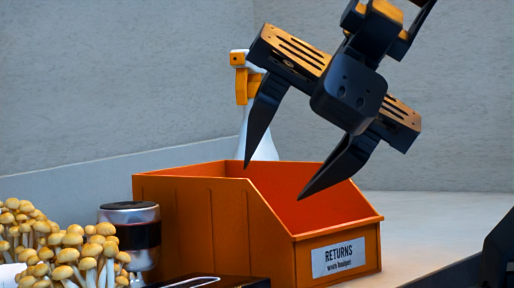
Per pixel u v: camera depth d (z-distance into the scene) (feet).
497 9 6.835
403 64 7.101
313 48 3.958
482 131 6.930
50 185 5.987
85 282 4.369
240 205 4.634
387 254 5.258
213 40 7.161
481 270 3.090
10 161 5.852
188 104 6.970
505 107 6.861
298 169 5.084
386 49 3.738
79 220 6.154
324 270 4.658
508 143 6.871
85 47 6.275
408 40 3.757
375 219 4.848
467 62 6.935
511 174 6.878
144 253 4.662
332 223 5.016
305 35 7.355
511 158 6.870
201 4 7.067
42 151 6.025
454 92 6.982
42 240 5.160
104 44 6.392
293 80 3.858
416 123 3.899
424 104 7.066
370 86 3.598
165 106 6.802
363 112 3.536
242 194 4.619
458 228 5.811
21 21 5.908
